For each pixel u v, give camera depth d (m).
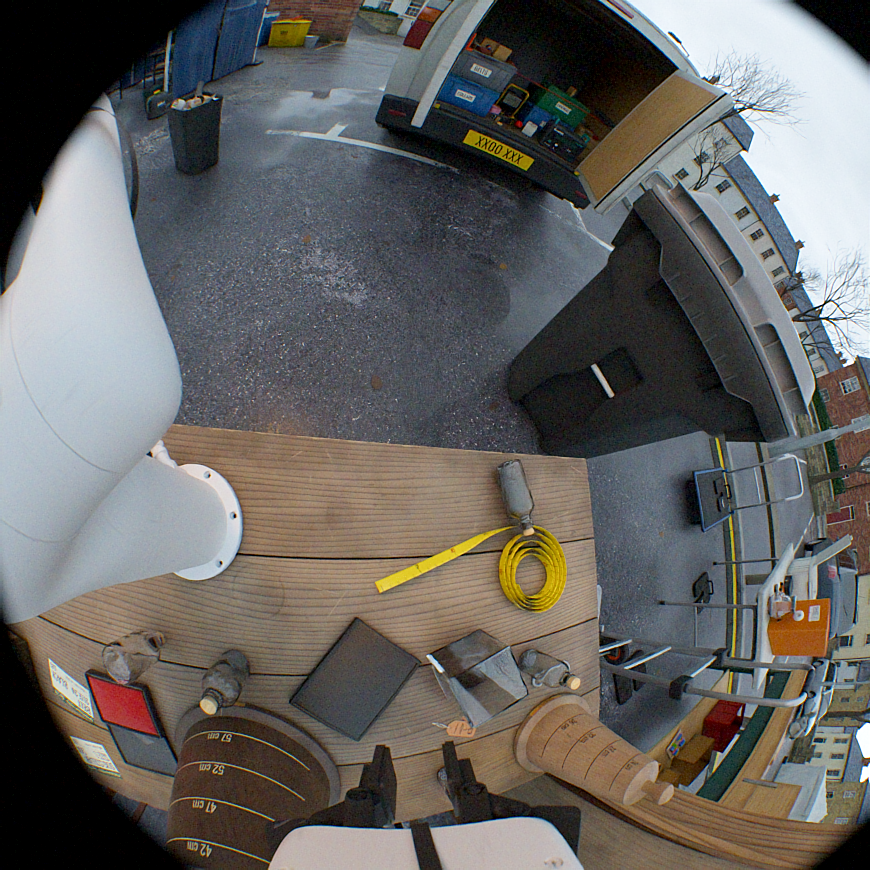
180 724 0.113
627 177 1.259
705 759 1.078
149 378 0.052
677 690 0.619
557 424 1.389
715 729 1.209
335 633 0.267
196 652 0.172
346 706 0.234
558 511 0.464
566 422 1.339
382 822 0.059
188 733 0.110
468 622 0.347
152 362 0.053
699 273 0.584
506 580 0.382
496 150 1.517
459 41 0.532
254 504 0.262
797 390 0.546
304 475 0.300
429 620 0.325
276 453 0.288
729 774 0.618
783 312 0.514
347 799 0.060
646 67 1.057
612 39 1.106
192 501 0.163
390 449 0.360
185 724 0.117
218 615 0.204
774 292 0.510
